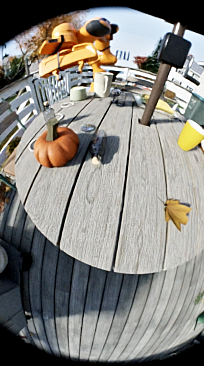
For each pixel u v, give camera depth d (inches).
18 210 30.17
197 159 13.04
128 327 14.16
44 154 6.87
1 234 23.65
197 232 8.24
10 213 28.70
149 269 6.34
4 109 11.72
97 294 22.54
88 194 8.39
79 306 18.70
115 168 9.81
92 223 7.47
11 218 28.03
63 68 6.28
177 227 7.35
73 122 12.38
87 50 4.44
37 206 7.25
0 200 29.24
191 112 69.13
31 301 13.90
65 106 14.33
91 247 6.70
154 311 19.07
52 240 6.40
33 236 28.07
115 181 9.23
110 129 12.39
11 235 25.18
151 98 10.26
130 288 24.74
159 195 9.25
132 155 10.84
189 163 12.10
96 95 17.55
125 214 8.11
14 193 32.50
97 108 14.95
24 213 30.37
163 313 17.91
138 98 20.57
